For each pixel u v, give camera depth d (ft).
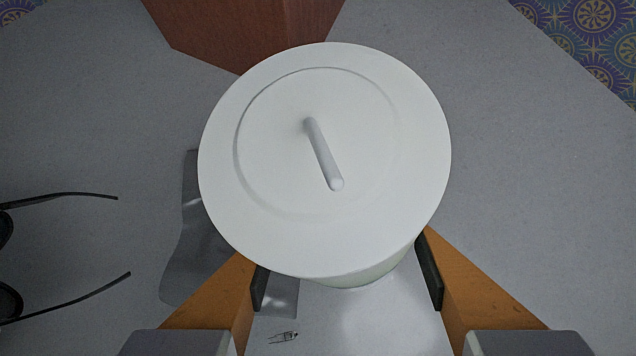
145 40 1.878
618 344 1.499
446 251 0.368
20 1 1.848
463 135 1.756
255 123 0.240
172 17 1.556
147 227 1.603
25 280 1.530
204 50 1.724
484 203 1.661
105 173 1.670
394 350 1.477
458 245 1.604
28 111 1.752
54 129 1.728
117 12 1.925
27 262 1.551
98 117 1.750
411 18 1.947
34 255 1.560
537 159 1.727
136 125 1.741
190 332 0.273
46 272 1.541
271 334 1.487
